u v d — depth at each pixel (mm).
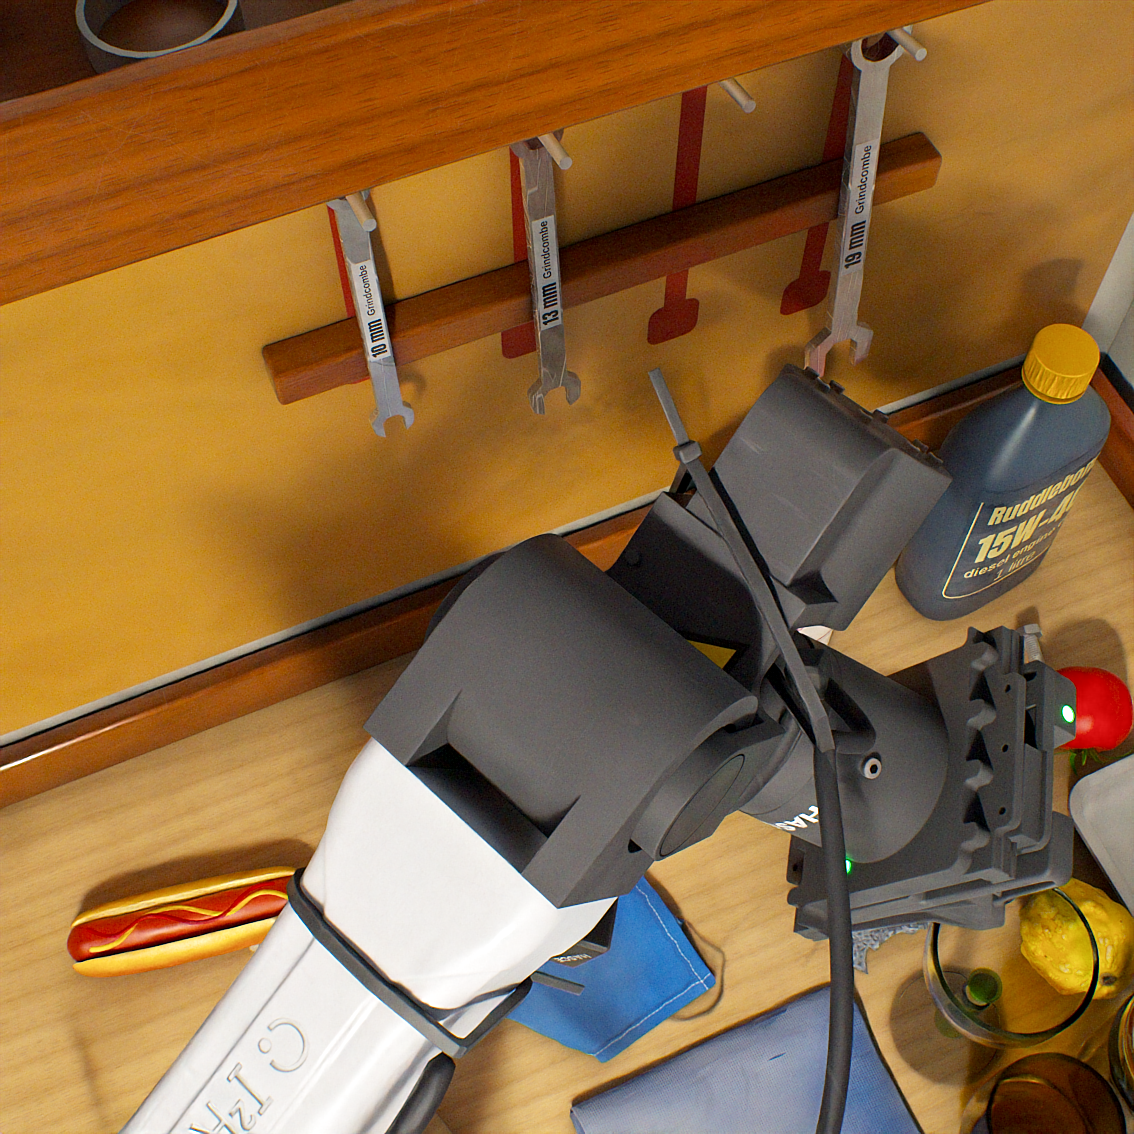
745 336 871
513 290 720
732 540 381
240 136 374
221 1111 356
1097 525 1067
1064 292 991
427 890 348
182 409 714
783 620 379
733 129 719
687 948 901
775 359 906
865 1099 854
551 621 351
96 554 777
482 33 380
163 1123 363
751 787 419
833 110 738
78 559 774
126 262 392
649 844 350
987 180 845
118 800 949
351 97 379
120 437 712
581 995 882
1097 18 766
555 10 384
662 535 396
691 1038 880
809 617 391
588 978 890
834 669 437
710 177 741
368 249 651
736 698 348
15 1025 876
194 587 840
